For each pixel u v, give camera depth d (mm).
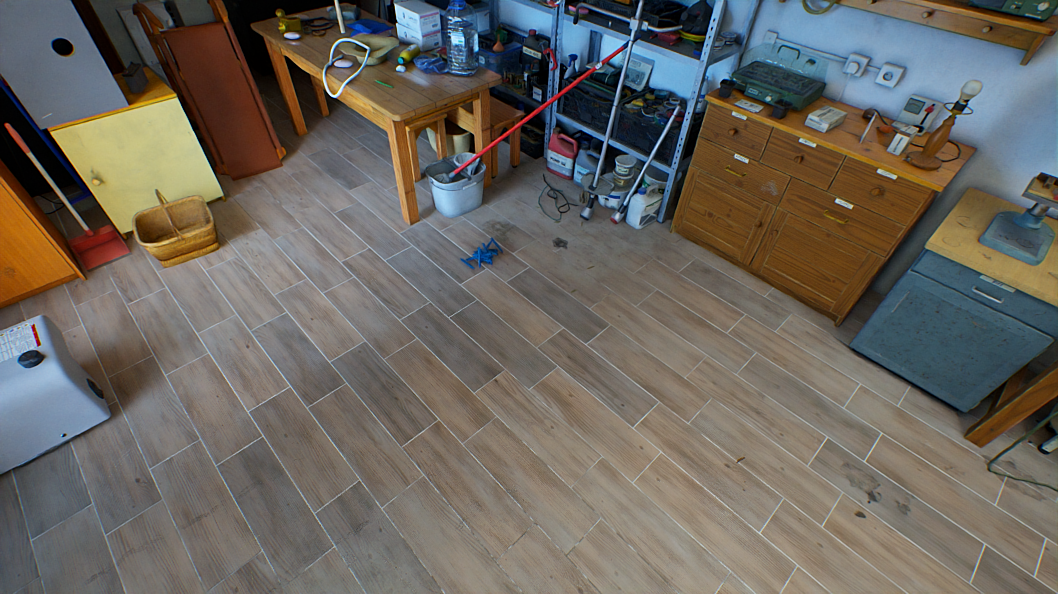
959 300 2035
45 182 3176
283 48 3165
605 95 3121
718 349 2518
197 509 1918
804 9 2428
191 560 1795
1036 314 1873
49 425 1992
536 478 2034
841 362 2479
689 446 2147
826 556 1853
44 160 3116
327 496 1964
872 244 2292
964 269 1971
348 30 3348
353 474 2027
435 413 2229
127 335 2492
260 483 1993
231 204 3256
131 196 2872
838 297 2541
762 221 2635
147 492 1958
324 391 2294
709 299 2759
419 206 3288
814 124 2291
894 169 2082
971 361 2113
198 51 3138
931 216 2461
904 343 2281
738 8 2640
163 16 3831
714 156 2656
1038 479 2080
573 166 3459
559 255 2984
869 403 2318
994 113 2115
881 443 2178
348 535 1866
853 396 2343
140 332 2508
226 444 2104
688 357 2479
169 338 2486
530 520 1918
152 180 2902
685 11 2653
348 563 1800
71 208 2726
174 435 2127
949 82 2171
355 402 2258
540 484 2017
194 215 3046
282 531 1870
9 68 2260
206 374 2344
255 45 4279
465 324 2593
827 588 1780
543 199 3375
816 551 1865
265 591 1733
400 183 2945
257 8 4145
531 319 2628
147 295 2683
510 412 2241
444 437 2150
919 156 2088
